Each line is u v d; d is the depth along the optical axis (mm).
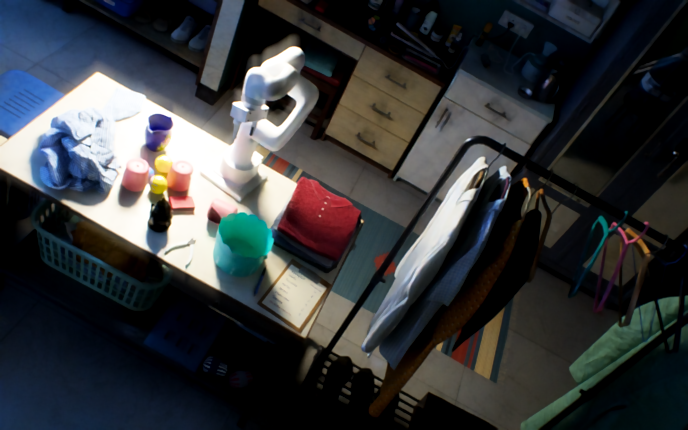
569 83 3735
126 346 2785
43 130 2381
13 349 2609
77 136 2242
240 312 2283
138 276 2694
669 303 2259
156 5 4035
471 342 3478
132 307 2694
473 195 1934
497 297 2161
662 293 4062
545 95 3546
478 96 3567
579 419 2454
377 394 2875
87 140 2267
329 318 3254
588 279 3920
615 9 3333
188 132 2639
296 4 3585
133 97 2647
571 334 3793
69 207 2211
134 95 2657
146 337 2661
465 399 3234
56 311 2773
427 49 3675
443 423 2713
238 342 2796
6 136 2621
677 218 3499
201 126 3803
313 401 2932
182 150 2564
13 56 3627
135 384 2694
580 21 3431
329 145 4102
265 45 4319
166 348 2636
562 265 3923
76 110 2354
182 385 2763
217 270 2261
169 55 4108
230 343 2779
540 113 3492
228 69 3876
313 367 2812
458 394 3238
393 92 3722
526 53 3665
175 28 4074
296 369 3005
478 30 3817
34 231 2802
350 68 3994
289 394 2912
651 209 3518
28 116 2696
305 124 4150
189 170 2381
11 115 2668
